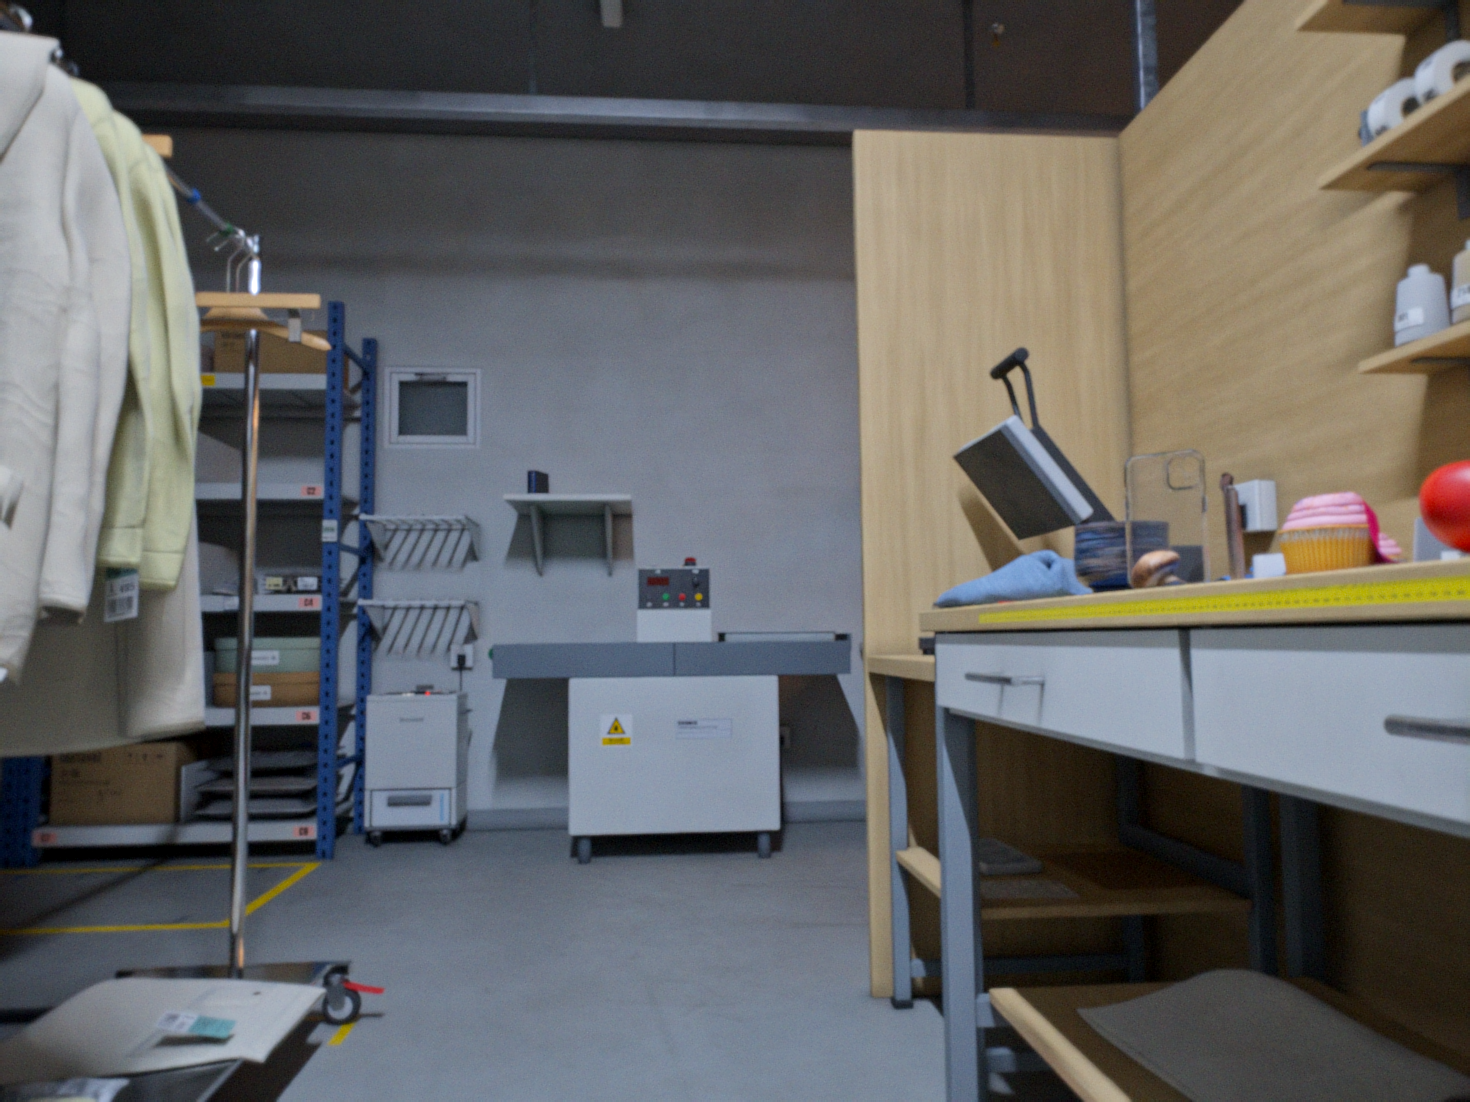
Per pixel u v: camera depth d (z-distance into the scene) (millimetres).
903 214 2315
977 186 2336
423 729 3844
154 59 3781
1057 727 1108
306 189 4299
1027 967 2142
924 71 3915
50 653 1327
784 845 3780
